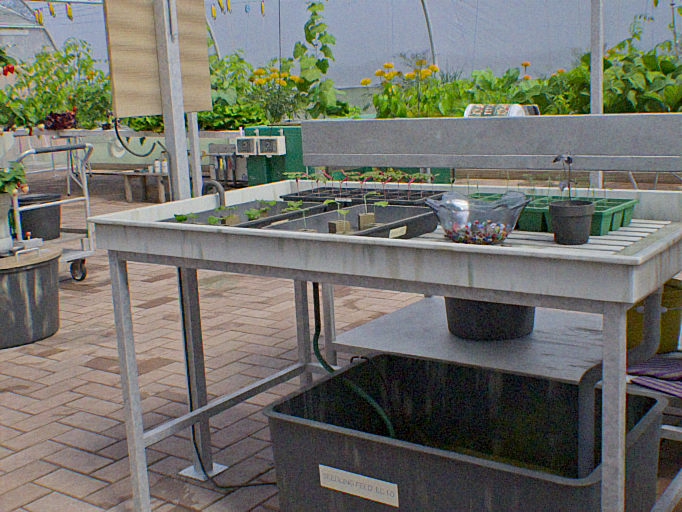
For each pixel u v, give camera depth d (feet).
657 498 7.254
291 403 6.794
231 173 26.277
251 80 27.674
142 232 6.461
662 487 7.438
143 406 9.971
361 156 8.575
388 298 14.329
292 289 15.308
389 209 6.891
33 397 10.488
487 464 5.455
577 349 8.673
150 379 10.895
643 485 6.143
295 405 6.835
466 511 5.655
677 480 5.936
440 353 8.766
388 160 8.403
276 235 5.661
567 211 5.721
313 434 6.285
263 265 5.830
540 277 4.690
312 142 8.889
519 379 7.046
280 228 6.258
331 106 30.219
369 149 8.506
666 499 5.684
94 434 9.223
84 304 14.992
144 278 16.831
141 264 18.219
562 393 6.847
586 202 5.914
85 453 8.748
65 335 13.093
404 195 7.481
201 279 16.513
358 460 6.093
